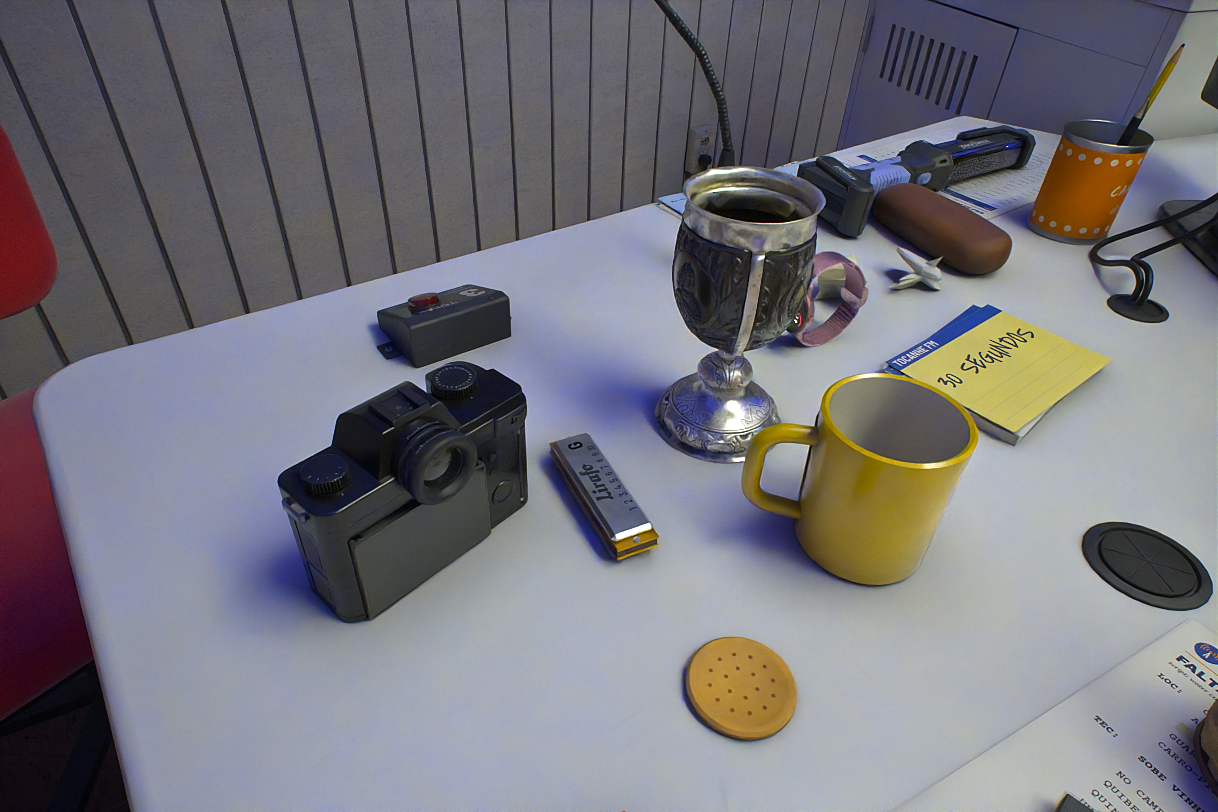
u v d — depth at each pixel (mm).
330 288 1835
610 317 660
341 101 1630
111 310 1581
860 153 984
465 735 365
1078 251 788
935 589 443
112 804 1072
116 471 495
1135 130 729
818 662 403
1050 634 422
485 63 1772
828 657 405
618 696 383
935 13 1298
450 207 1910
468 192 1918
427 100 1737
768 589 438
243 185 1603
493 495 449
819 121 2559
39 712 1041
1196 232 696
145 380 569
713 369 516
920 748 369
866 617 426
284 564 441
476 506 436
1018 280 736
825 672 398
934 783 356
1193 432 564
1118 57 1025
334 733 364
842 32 2406
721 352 514
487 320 608
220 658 393
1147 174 957
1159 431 564
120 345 1627
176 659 392
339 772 350
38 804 1071
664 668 396
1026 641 418
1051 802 351
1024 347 625
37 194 1411
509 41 1782
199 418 537
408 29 1640
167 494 480
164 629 405
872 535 415
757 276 436
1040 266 760
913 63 1366
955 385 581
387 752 358
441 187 1868
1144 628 428
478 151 1876
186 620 410
